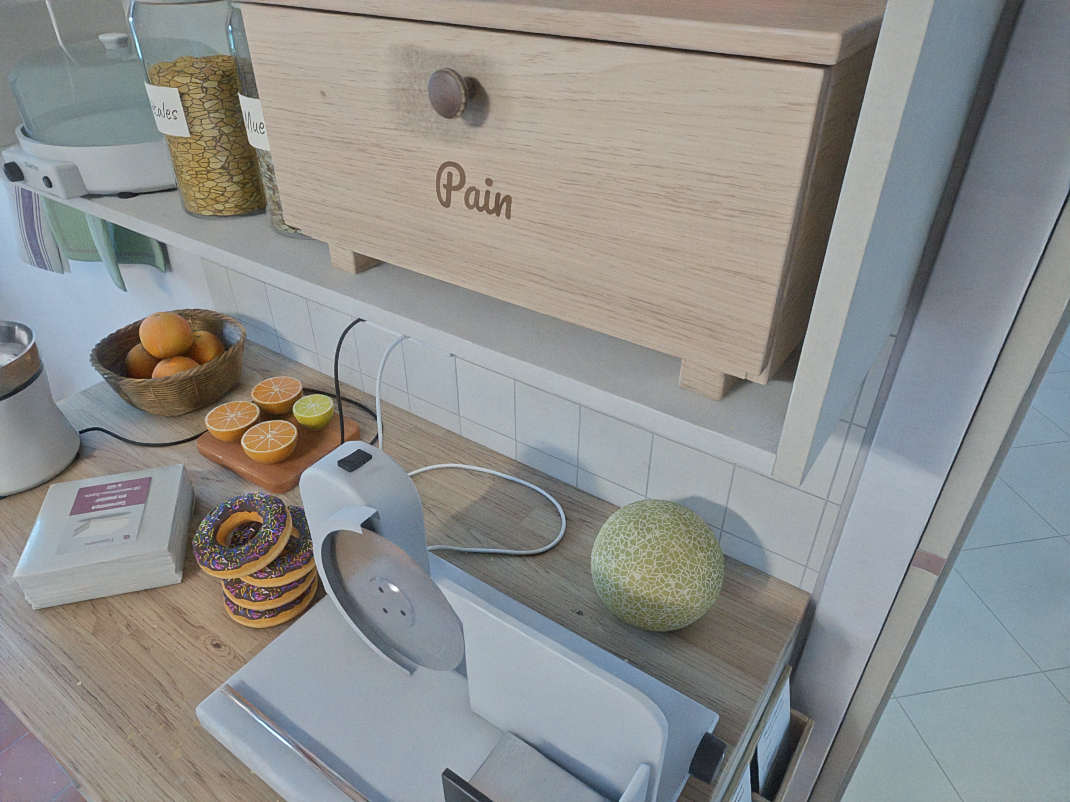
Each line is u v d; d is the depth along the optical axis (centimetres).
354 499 66.4
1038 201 54.3
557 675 57.1
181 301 144.4
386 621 71.2
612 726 56.0
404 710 69.7
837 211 35.9
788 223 38.7
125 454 107.8
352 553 68.4
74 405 118.1
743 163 38.6
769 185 38.3
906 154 36.6
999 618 194.0
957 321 61.6
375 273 66.2
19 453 98.5
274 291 122.7
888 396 68.5
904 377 66.5
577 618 83.4
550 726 61.8
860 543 77.9
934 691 176.4
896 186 37.3
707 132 38.9
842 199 35.4
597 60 40.5
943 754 163.6
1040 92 51.2
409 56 47.9
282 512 78.5
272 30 54.1
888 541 75.8
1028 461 247.1
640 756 55.7
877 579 78.9
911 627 80.8
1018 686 177.5
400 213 55.5
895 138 32.9
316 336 121.9
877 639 84.5
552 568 89.5
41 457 100.8
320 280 65.1
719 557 77.2
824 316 38.8
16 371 94.1
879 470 72.5
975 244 58.1
